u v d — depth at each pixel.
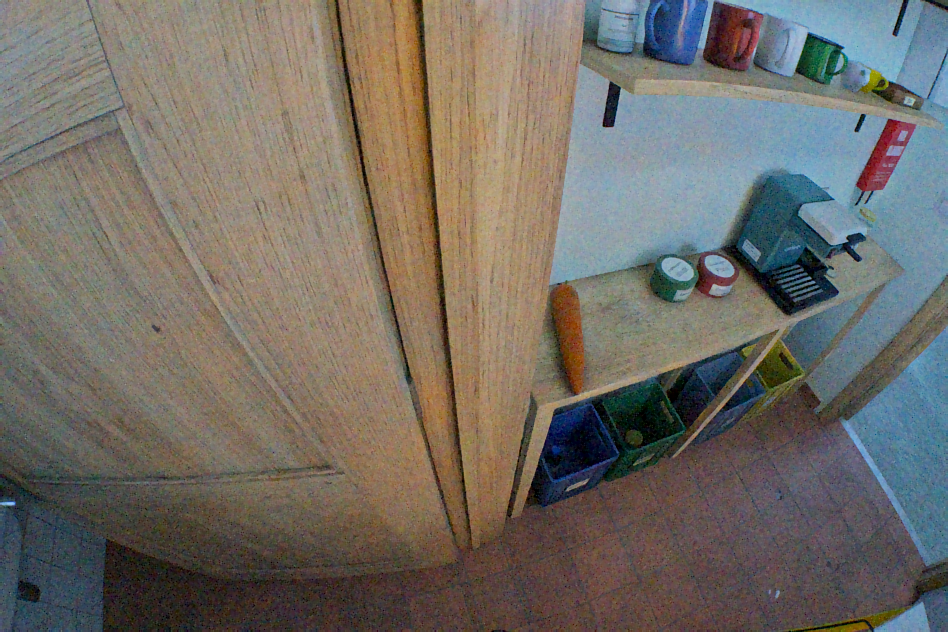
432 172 0.282
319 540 0.833
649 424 1.533
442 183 0.283
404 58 0.222
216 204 0.212
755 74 0.490
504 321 0.439
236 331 0.296
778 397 1.524
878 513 1.242
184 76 0.155
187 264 0.249
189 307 0.277
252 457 0.474
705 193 0.848
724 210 0.911
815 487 1.377
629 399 1.453
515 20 0.222
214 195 0.208
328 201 0.230
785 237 0.823
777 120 0.739
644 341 0.808
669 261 0.886
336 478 0.533
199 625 1.043
